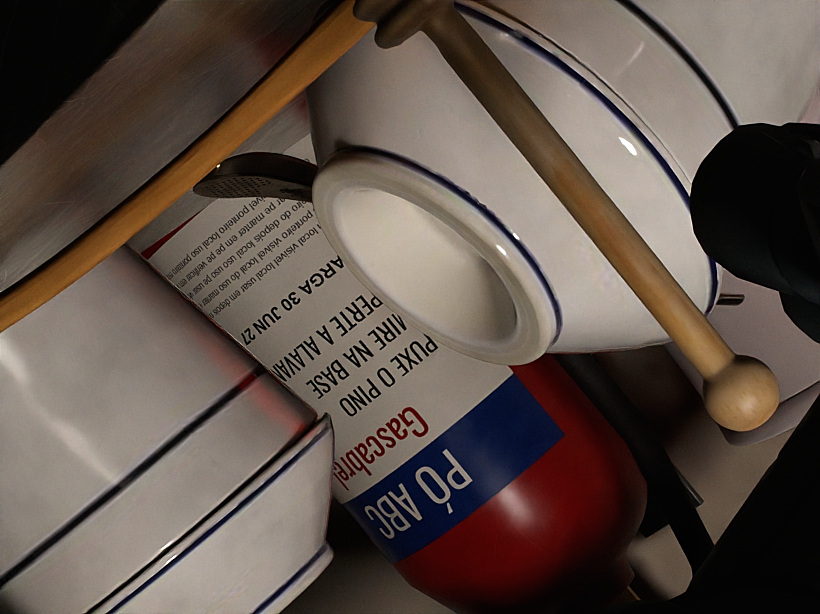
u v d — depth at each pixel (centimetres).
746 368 38.5
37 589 63.2
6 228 48.0
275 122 74.4
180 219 82.4
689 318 38.6
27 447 62.7
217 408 63.8
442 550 114.4
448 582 115.5
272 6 47.1
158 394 63.3
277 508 63.5
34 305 53.8
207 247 113.4
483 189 49.7
